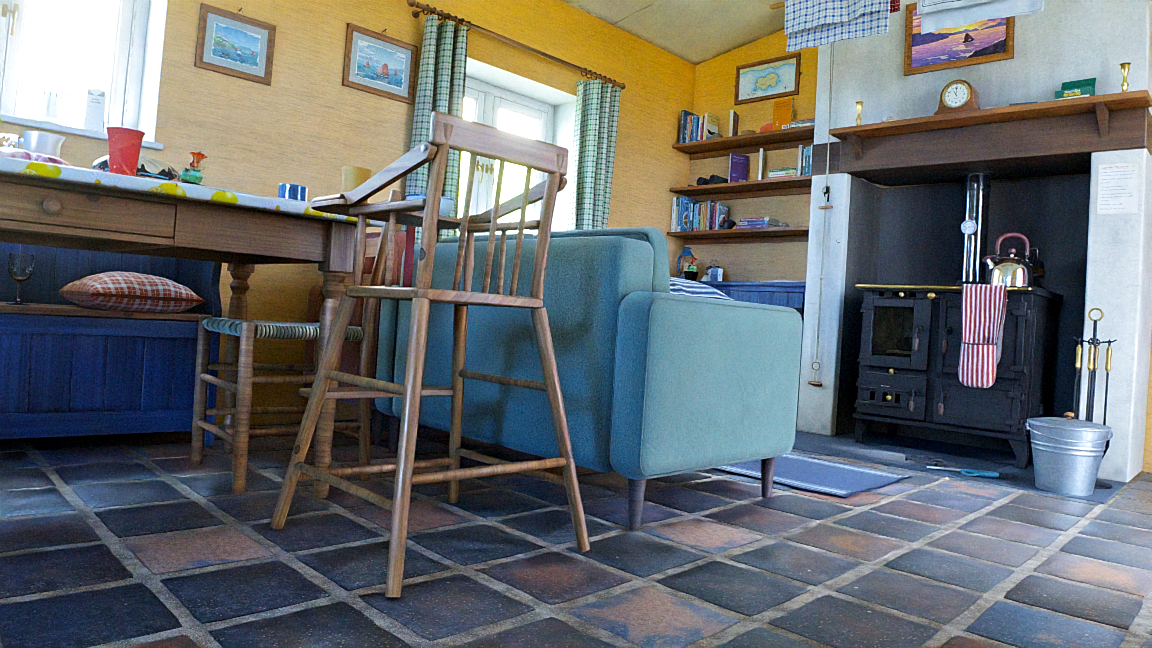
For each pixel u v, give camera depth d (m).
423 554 1.563
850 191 3.834
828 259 3.849
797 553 1.737
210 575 1.344
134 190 1.556
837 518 2.103
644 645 1.186
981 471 2.849
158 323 2.384
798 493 2.399
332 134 3.227
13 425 2.104
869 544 1.845
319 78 3.172
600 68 4.410
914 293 3.672
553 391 1.651
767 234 4.519
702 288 2.341
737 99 4.811
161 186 1.578
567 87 4.224
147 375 2.376
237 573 1.366
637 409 1.794
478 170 4.108
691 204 4.846
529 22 4.002
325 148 3.207
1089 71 3.041
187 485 1.972
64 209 1.512
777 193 4.562
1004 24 3.281
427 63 3.415
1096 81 3.022
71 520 1.585
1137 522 2.210
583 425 1.913
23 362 2.127
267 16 2.997
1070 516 2.266
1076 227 3.425
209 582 1.311
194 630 1.119
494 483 2.271
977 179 3.575
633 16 4.367
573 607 1.333
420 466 1.893
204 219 1.719
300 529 1.668
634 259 1.900
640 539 1.779
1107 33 2.997
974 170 3.538
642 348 1.795
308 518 1.758
